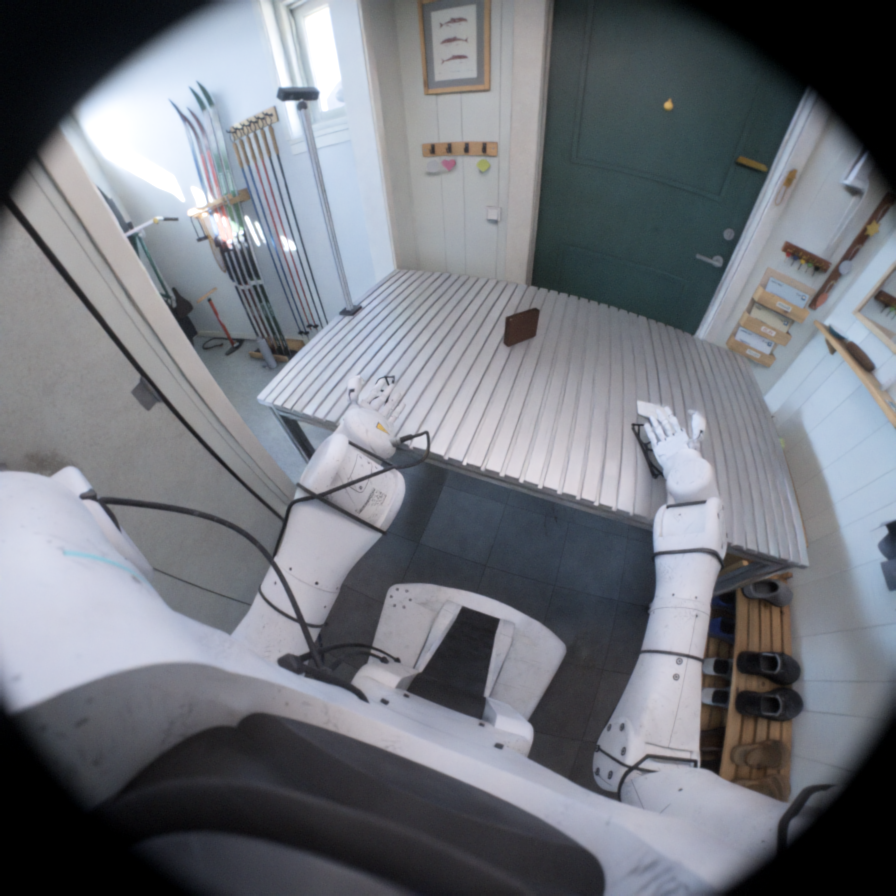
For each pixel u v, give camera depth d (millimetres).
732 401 685
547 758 772
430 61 583
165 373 471
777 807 61
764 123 413
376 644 753
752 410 664
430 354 797
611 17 368
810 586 632
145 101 697
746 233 703
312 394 737
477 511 1384
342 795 52
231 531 766
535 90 601
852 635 416
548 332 866
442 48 539
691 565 292
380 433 372
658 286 1091
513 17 423
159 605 62
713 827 75
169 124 823
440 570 1239
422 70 612
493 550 1278
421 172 993
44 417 254
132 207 1342
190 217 1330
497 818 52
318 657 138
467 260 1312
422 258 1373
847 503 565
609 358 796
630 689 258
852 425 583
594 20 390
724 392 706
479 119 748
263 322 1925
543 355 783
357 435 344
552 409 673
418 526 1354
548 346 806
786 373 969
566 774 725
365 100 611
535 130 723
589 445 617
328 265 1551
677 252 928
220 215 1264
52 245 194
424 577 1224
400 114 760
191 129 834
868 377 486
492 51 527
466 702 340
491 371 749
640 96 531
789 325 818
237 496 771
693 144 579
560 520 1337
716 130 506
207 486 656
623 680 913
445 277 1082
